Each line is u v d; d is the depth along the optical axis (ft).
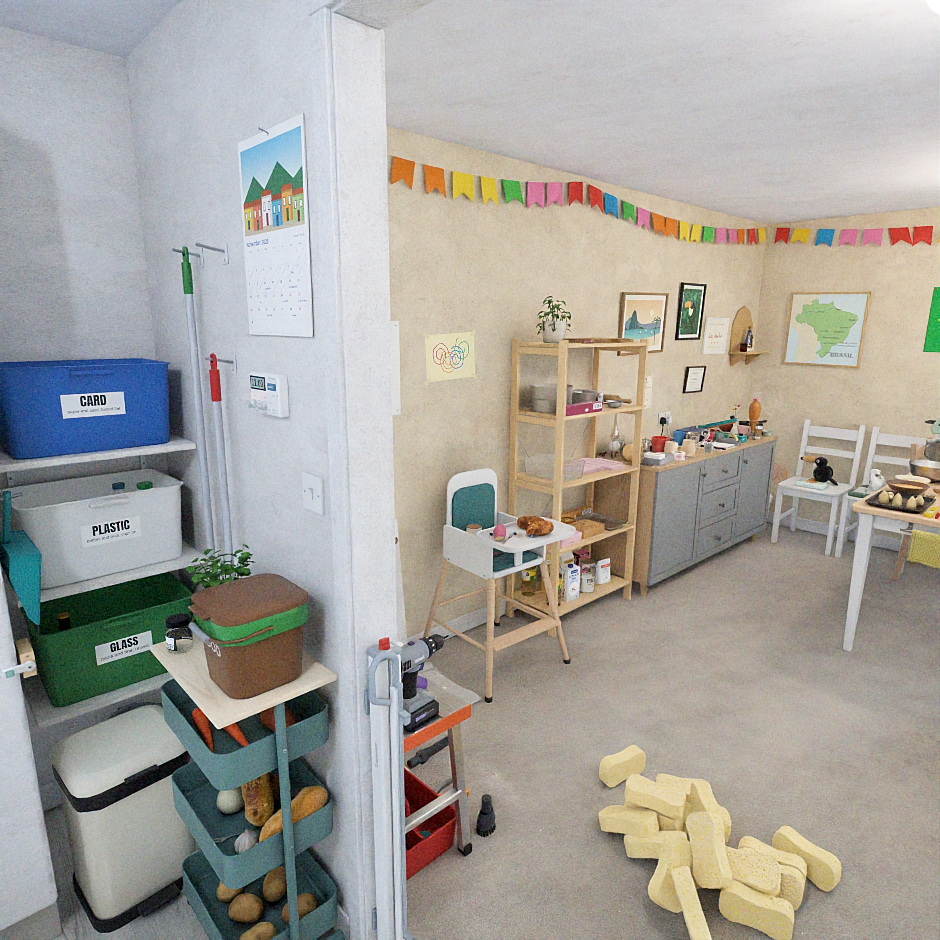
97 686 6.061
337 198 3.864
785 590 12.688
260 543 5.515
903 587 12.882
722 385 15.816
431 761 7.655
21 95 5.680
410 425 9.330
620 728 8.310
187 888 5.363
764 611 11.747
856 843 6.494
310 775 5.289
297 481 4.825
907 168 10.207
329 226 3.899
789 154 9.433
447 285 9.348
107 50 5.996
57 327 6.165
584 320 11.665
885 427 14.741
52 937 5.411
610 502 12.394
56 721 5.759
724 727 8.349
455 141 8.904
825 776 7.456
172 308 6.229
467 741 8.026
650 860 6.267
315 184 4.027
